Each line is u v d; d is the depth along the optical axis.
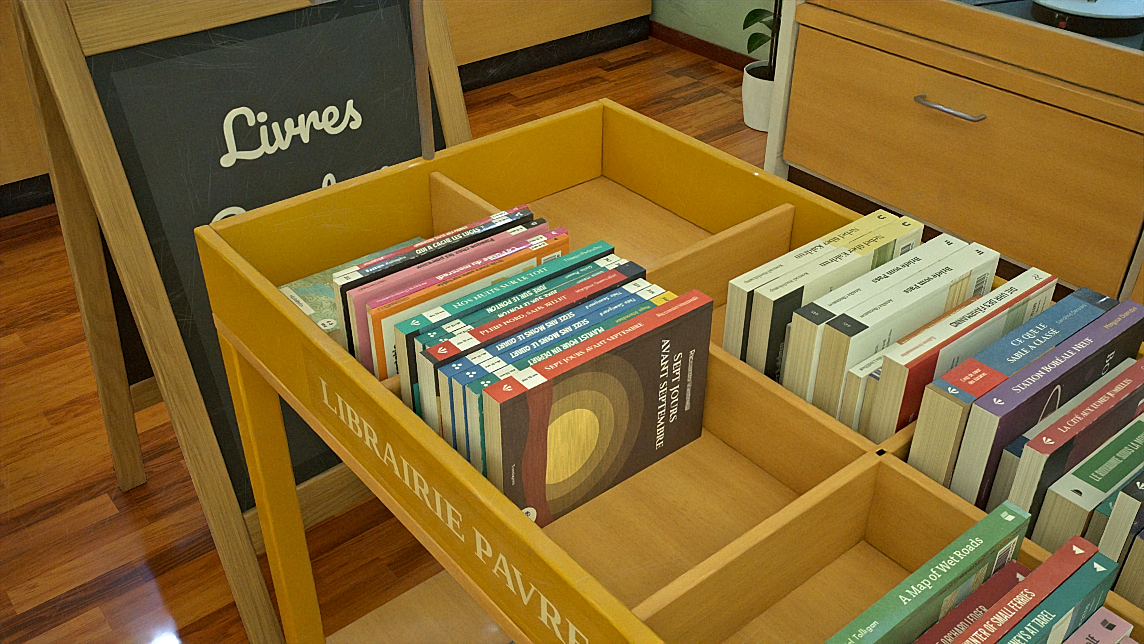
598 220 1.269
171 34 1.329
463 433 0.798
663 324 0.828
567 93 3.543
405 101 1.567
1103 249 2.284
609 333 0.817
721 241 1.062
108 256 1.577
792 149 2.874
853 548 0.827
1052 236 2.366
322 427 0.950
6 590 1.753
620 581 0.798
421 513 0.829
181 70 1.354
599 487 0.871
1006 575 0.663
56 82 1.257
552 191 1.321
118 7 1.284
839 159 2.759
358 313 0.880
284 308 0.927
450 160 1.196
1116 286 2.291
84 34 1.266
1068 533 0.729
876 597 0.786
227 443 1.493
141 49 1.319
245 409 1.138
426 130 1.156
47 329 2.380
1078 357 0.792
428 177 1.186
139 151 1.340
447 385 0.784
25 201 2.832
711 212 1.227
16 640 1.669
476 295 0.861
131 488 1.949
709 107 3.446
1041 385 0.763
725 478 0.893
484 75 3.569
